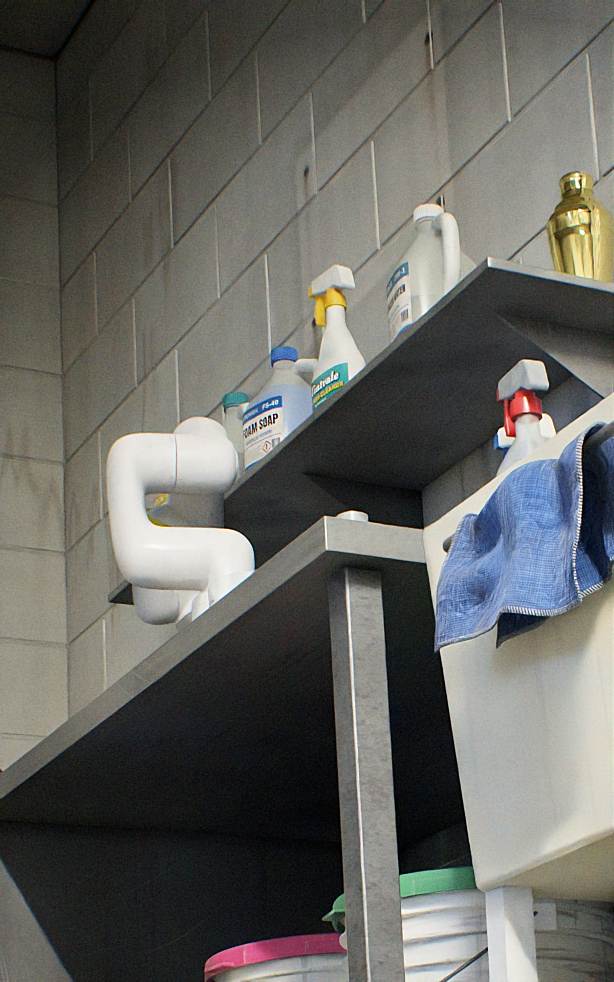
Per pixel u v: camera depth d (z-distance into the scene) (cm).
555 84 314.3
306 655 242.5
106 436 460.0
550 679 188.5
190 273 427.4
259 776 288.3
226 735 269.5
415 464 327.9
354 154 369.7
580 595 171.8
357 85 370.2
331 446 319.7
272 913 316.4
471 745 199.3
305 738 273.0
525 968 196.0
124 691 255.3
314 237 379.8
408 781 295.6
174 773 284.2
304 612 229.1
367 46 368.1
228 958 259.9
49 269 492.7
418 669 249.9
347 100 373.0
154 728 264.7
